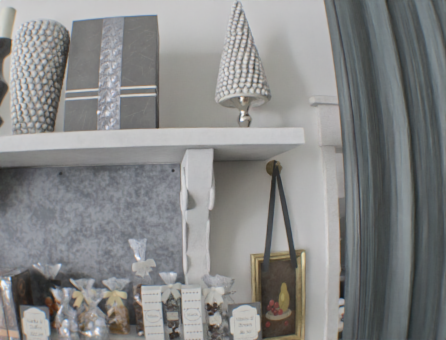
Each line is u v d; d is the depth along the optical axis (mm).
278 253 956
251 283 954
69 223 902
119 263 911
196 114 985
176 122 975
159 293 737
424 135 944
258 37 1035
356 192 836
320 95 1003
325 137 1010
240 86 809
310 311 975
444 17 988
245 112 857
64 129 726
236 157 897
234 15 883
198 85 994
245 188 984
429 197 930
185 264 857
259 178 992
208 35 1013
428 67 997
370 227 869
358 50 909
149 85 754
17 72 699
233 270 957
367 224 871
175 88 984
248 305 779
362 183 881
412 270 865
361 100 896
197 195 764
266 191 991
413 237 872
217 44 1014
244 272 961
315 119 1033
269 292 958
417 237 939
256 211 982
